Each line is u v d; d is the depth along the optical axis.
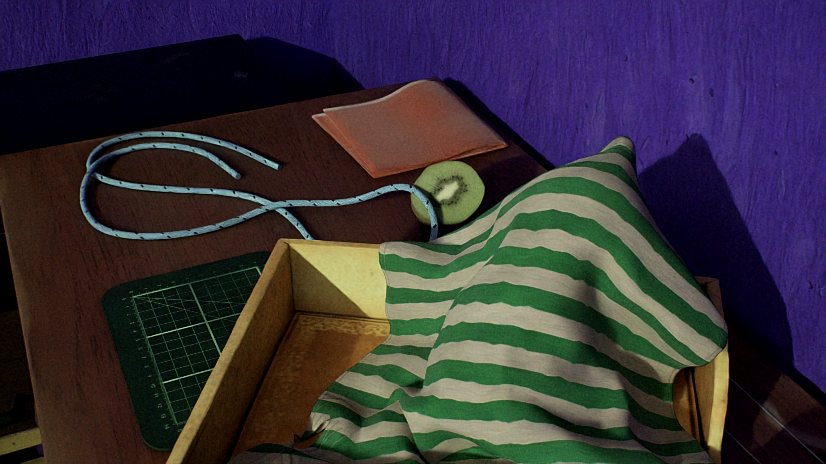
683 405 0.578
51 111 1.085
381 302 0.641
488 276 0.533
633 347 0.562
